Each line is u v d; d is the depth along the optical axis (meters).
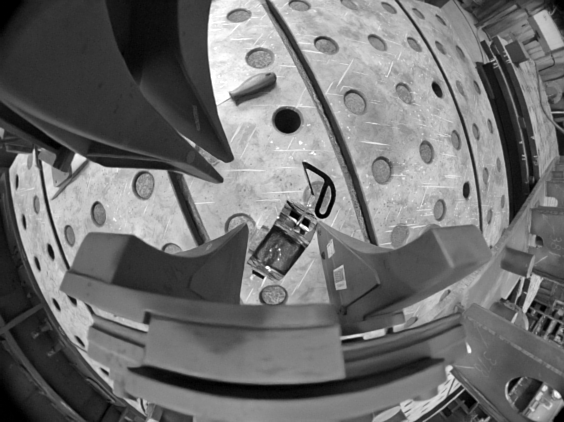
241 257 0.122
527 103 0.390
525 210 0.380
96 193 0.231
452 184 0.320
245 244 0.134
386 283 0.051
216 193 0.263
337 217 0.290
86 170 0.222
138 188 0.249
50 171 0.192
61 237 0.220
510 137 0.617
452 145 0.312
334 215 0.289
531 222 0.388
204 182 0.259
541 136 0.443
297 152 0.272
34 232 0.200
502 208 0.372
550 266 0.283
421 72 0.285
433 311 0.342
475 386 0.226
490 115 0.330
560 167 0.433
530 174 0.518
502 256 0.361
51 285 0.218
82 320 0.241
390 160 0.293
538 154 0.432
